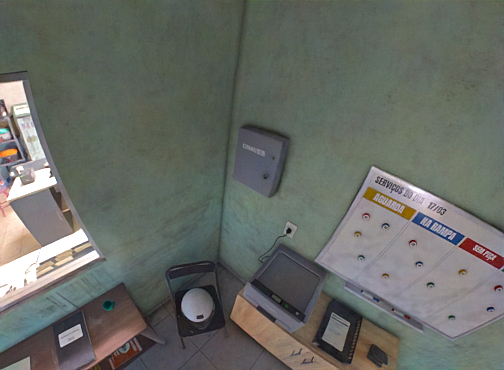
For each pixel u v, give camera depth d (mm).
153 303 1260
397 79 459
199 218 1290
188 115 825
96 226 649
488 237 331
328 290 1003
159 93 652
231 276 1811
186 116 818
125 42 448
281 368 1018
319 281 921
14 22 183
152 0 426
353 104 607
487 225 331
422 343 580
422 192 501
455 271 438
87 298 701
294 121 817
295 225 1027
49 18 244
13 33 194
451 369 433
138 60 517
